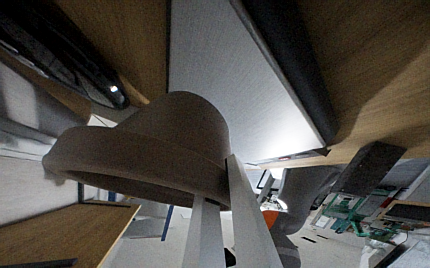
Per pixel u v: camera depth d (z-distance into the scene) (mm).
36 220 333
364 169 177
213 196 52
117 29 108
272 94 100
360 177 180
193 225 52
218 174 53
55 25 99
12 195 283
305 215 488
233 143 213
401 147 165
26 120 280
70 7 100
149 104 60
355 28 76
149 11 91
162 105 57
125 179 94
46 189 367
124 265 1307
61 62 118
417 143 153
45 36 101
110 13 98
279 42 73
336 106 130
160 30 101
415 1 62
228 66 87
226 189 58
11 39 106
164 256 1622
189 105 62
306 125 126
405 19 68
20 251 225
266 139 173
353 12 70
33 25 95
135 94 193
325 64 97
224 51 78
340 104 127
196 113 62
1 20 93
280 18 66
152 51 120
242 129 163
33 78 218
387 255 1558
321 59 94
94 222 399
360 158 177
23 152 250
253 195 51
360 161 175
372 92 109
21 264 193
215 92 113
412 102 109
